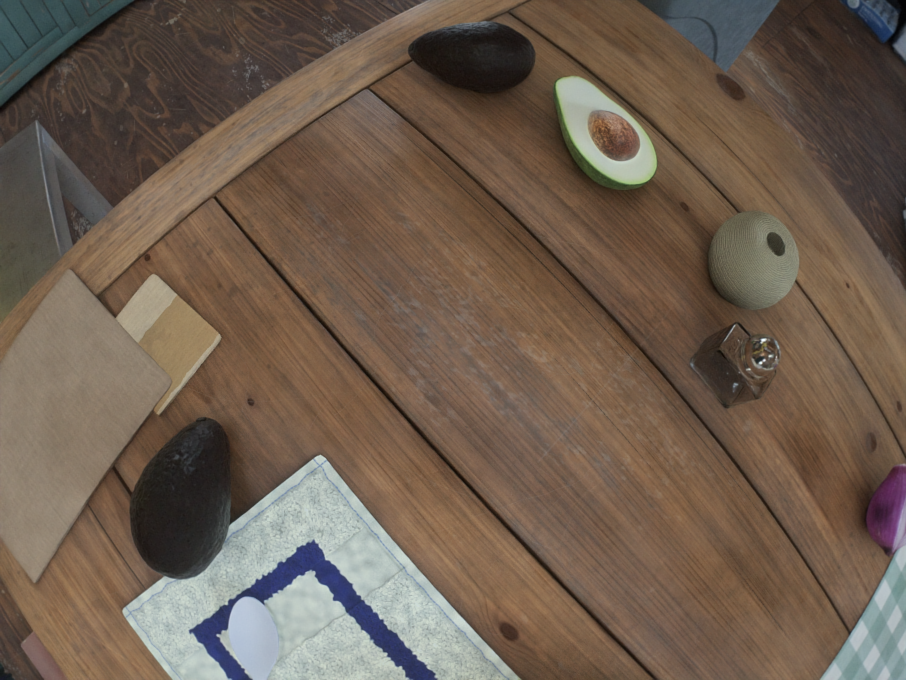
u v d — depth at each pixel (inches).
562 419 13.73
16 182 20.39
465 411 13.70
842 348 14.74
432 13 17.24
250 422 13.43
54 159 23.46
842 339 14.72
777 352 11.29
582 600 12.56
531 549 12.91
